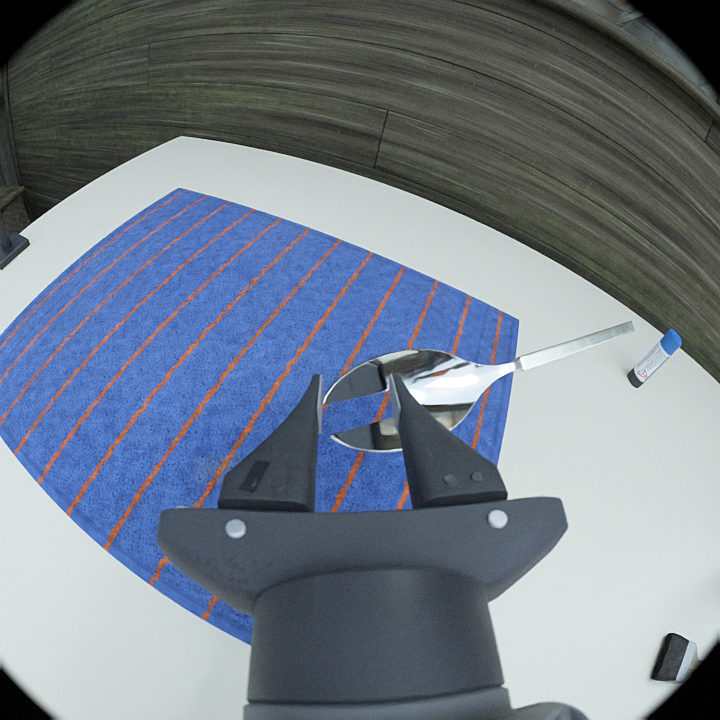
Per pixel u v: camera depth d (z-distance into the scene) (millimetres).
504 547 83
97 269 322
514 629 192
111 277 318
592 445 302
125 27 426
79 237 357
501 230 570
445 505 108
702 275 401
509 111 412
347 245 405
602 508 261
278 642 57
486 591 79
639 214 415
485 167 500
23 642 109
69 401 232
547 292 442
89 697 106
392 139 528
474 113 440
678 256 414
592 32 239
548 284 455
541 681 163
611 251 488
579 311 435
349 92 487
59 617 138
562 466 282
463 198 558
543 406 320
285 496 105
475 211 566
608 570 223
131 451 224
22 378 230
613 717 123
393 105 481
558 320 409
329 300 345
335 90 491
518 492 262
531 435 297
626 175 384
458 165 518
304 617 59
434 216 499
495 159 482
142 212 395
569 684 158
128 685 126
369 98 485
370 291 363
